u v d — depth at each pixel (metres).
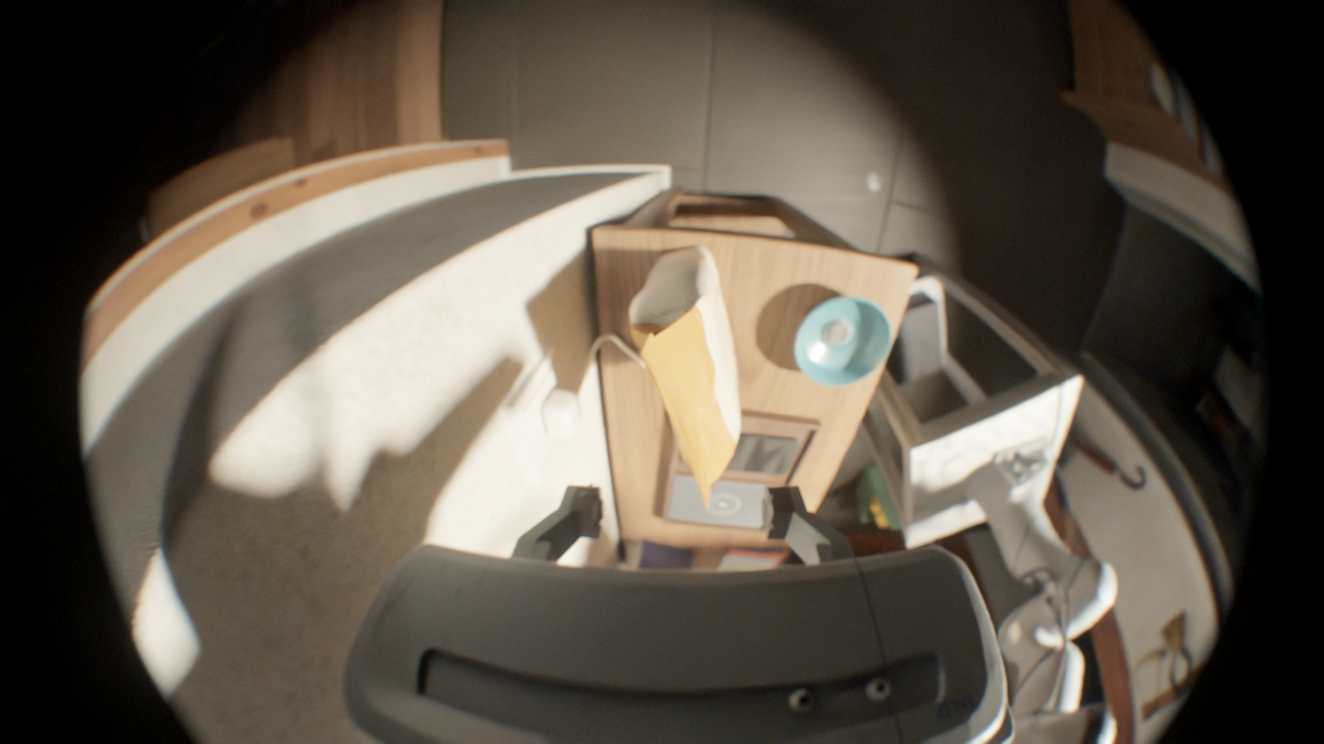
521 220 0.236
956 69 0.578
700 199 0.825
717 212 0.842
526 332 0.252
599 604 0.088
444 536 0.160
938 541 1.884
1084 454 0.811
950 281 0.793
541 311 0.274
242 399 0.060
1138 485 0.504
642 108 0.836
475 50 0.683
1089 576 0.238
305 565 0.070
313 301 0.125
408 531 0.131
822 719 0.058
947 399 1.351
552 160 0.942
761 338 0.392
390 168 0.491
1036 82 0.470
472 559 0.098
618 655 0.075
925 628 0.072
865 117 0.769
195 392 0.058
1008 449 0.497
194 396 0.056
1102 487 0.713
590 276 0.393
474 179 0.808
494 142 0.846
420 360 0.140
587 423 0.441
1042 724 0.110
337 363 0.091
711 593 0.091
